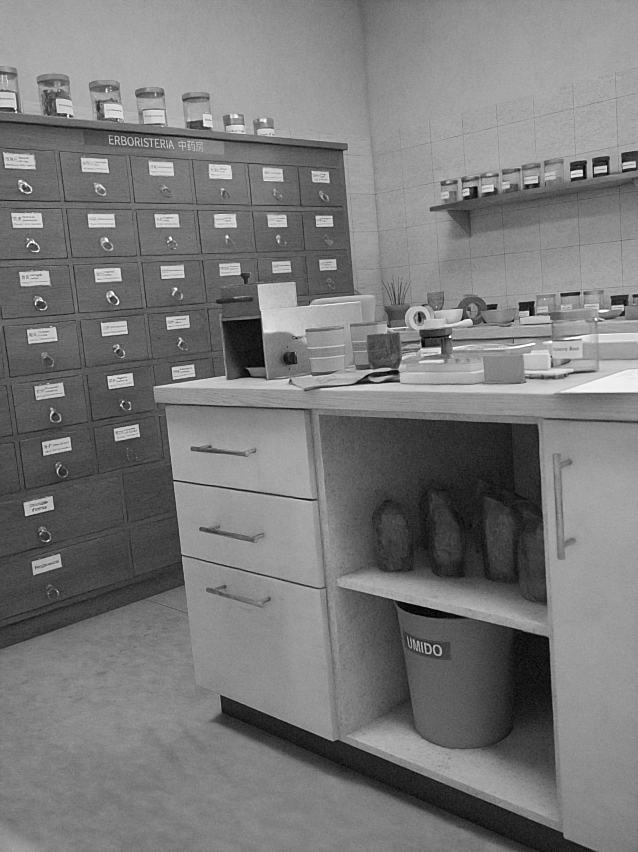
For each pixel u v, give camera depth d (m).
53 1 3.411
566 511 1.392
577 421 1.353
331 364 1.970
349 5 4.560
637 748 1.371
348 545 1.871
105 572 3.155
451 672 1.758
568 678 1.440
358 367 2.101
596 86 3.789
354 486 1.877
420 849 1.671
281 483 1.877
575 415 1.331
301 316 2.089
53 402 2.985
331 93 4.494
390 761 1.878
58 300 2.982
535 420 1.429
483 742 1.791
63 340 3.001
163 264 3.274
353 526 1.880
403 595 1.719
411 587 1.749
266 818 1.816
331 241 3.865
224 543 2.060
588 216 3.911
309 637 1.894
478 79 4.194
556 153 3.971
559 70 3.897
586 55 3.798
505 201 4.063
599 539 1.359
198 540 2.134
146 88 3.358
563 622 1.430
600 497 1.346
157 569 3.315
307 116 4.383
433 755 1.780
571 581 1.407
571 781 1.469
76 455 3.054
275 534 1.920
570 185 3.713
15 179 2.858
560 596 1.426
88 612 3.129
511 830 1.670
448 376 1.596
